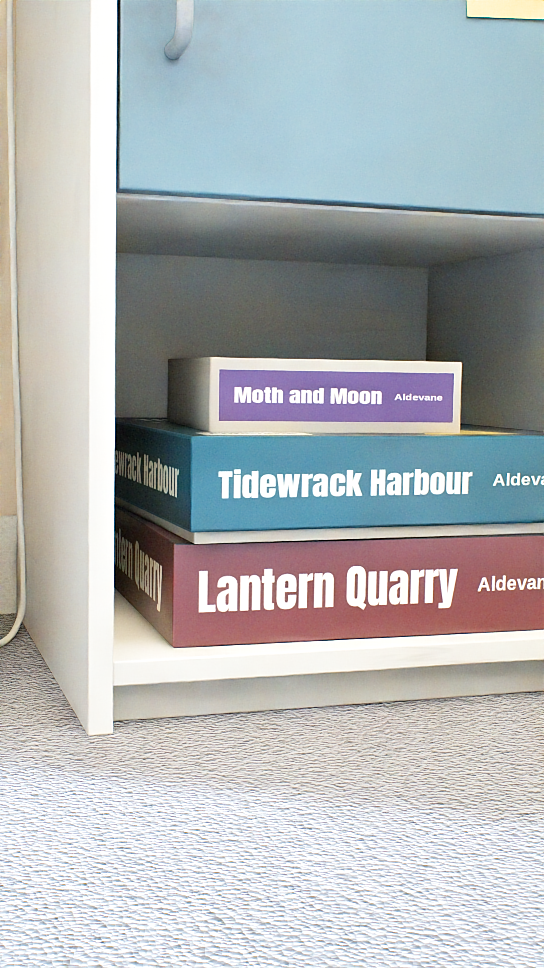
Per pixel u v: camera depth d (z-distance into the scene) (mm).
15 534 1145
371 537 842
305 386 854
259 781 691
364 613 848
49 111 904
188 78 752
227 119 762
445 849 597
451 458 852
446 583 864
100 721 771
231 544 816
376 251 1081
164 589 833
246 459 803
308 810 647
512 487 870
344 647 823
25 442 1070
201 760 726
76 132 786
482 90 812
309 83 776
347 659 821
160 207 811
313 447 818
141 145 747
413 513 847
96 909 524
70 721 802
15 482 1156
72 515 820
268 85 768
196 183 760
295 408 854
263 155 771
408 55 794
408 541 852
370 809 650
